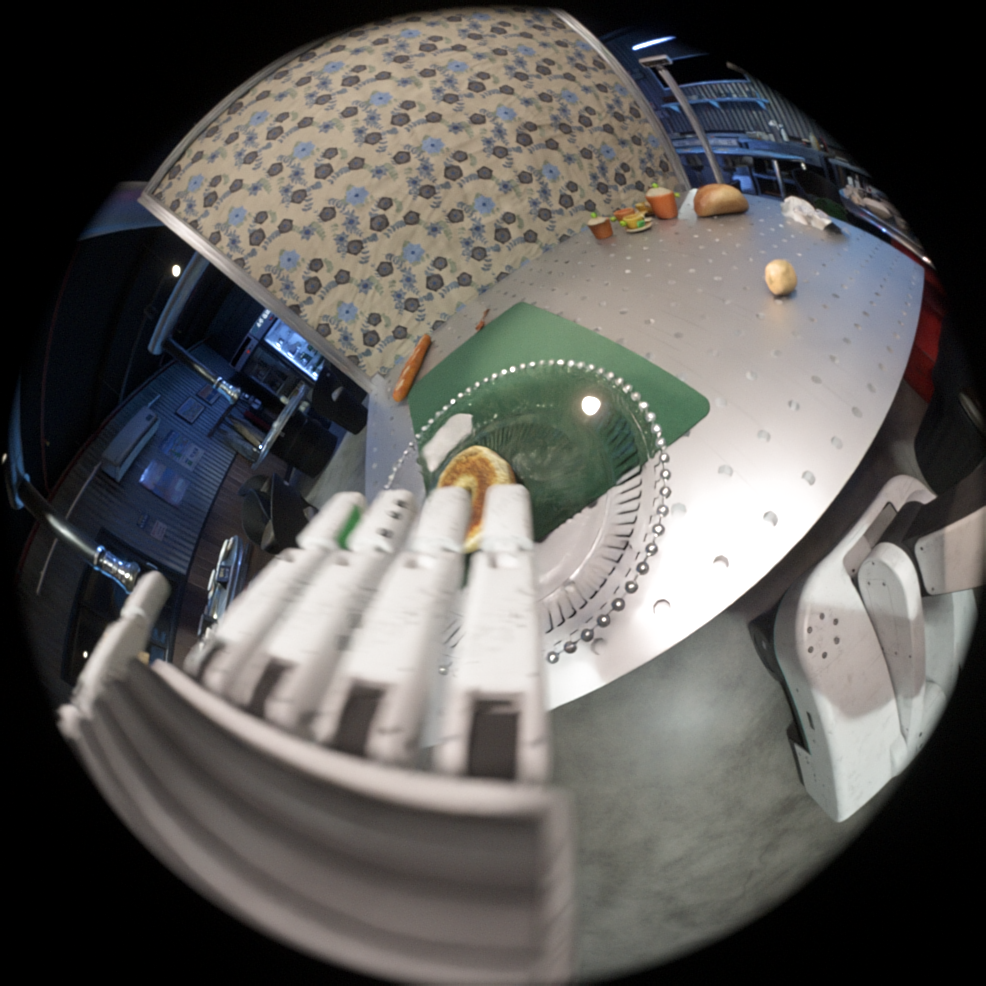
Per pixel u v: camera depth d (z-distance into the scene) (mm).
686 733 527
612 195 513
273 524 1143
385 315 639
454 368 506
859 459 110
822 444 137
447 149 357
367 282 561
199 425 2623
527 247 608
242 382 3743
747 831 223
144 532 1461
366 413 2716
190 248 1039
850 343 127
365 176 357
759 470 168
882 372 94
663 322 286
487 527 81
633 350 293
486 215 519
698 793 401
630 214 448
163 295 1163
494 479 266
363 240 481
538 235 587
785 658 318
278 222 354
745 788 327
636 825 427
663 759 519
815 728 193
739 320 224
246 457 3170
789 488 148
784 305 190
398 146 318
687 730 530
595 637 190
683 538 186
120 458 1244
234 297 2884
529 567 65
